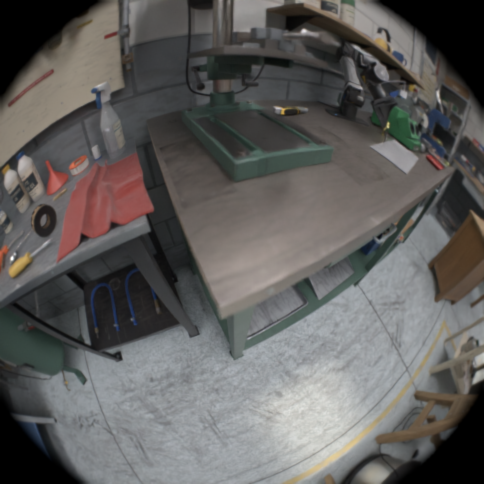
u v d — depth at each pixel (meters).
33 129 0.268
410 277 1.205
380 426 0.592
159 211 0.878
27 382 0.547
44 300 0.801
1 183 0.281
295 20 0.330
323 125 0.504
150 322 0.801
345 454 0.527
